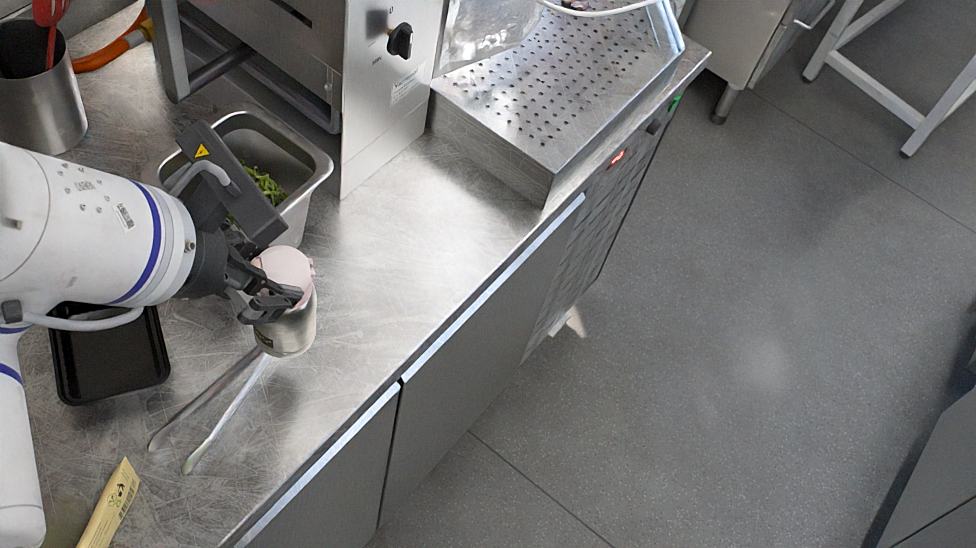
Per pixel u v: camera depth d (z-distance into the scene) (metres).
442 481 1.928
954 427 1.919
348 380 1.081
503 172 1.280
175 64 1.056
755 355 2.248
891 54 3.028
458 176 1.288
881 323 2.373
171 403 1.028
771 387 2.203
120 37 1.305
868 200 2.621
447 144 1.319
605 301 2.263
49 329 1.011
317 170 1.059
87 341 1.052
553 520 1.921
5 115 1.125
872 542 2.018
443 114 1.284
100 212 0.633
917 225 2.598
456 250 1.215
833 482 2.086
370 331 1.123
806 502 2.045
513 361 1.825
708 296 2.327
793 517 2.019
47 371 1.024
